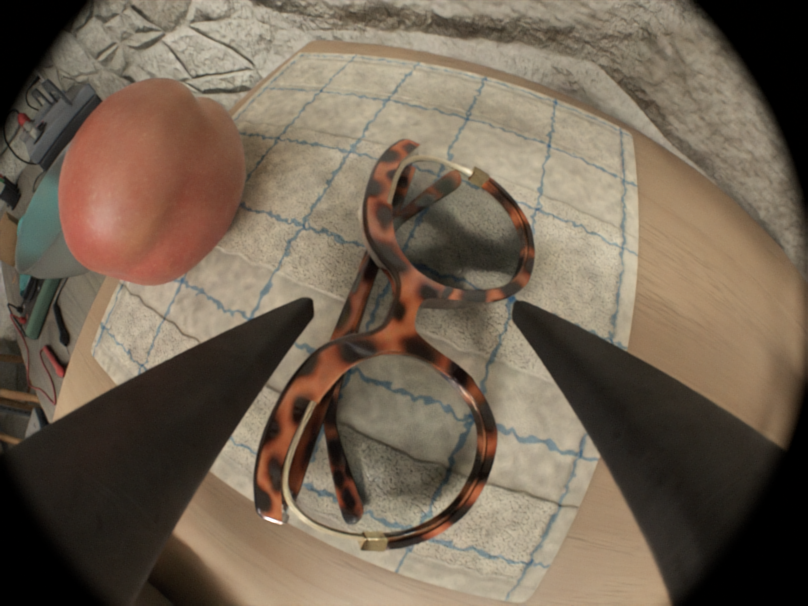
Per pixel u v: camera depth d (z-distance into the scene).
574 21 0.107
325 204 0.130
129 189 0.063
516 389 0.100
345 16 0.168
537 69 0.151
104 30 0.205
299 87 0.163
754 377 0.086
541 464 0.090
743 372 0.088
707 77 0.079
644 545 0.073
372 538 0.073
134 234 0.070
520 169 0.129
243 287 0.120
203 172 0.082
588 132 0.137
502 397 0.099
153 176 0.067
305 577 0.083
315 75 0.167
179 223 0.082
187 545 0.087
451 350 0.106
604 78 0.129
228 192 0.097
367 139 0.141
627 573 0.069
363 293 0.105
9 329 0.634
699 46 0.068
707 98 0.089
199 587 0.080
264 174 0.139
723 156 0.109
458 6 0.133
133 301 0.123
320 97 0.157
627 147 0.133
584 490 0.085
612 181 0.125
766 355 0.087
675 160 0.132
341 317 0.102
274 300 0.117
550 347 0.068
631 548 0.074
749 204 0.114
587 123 0.139
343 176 0.134
